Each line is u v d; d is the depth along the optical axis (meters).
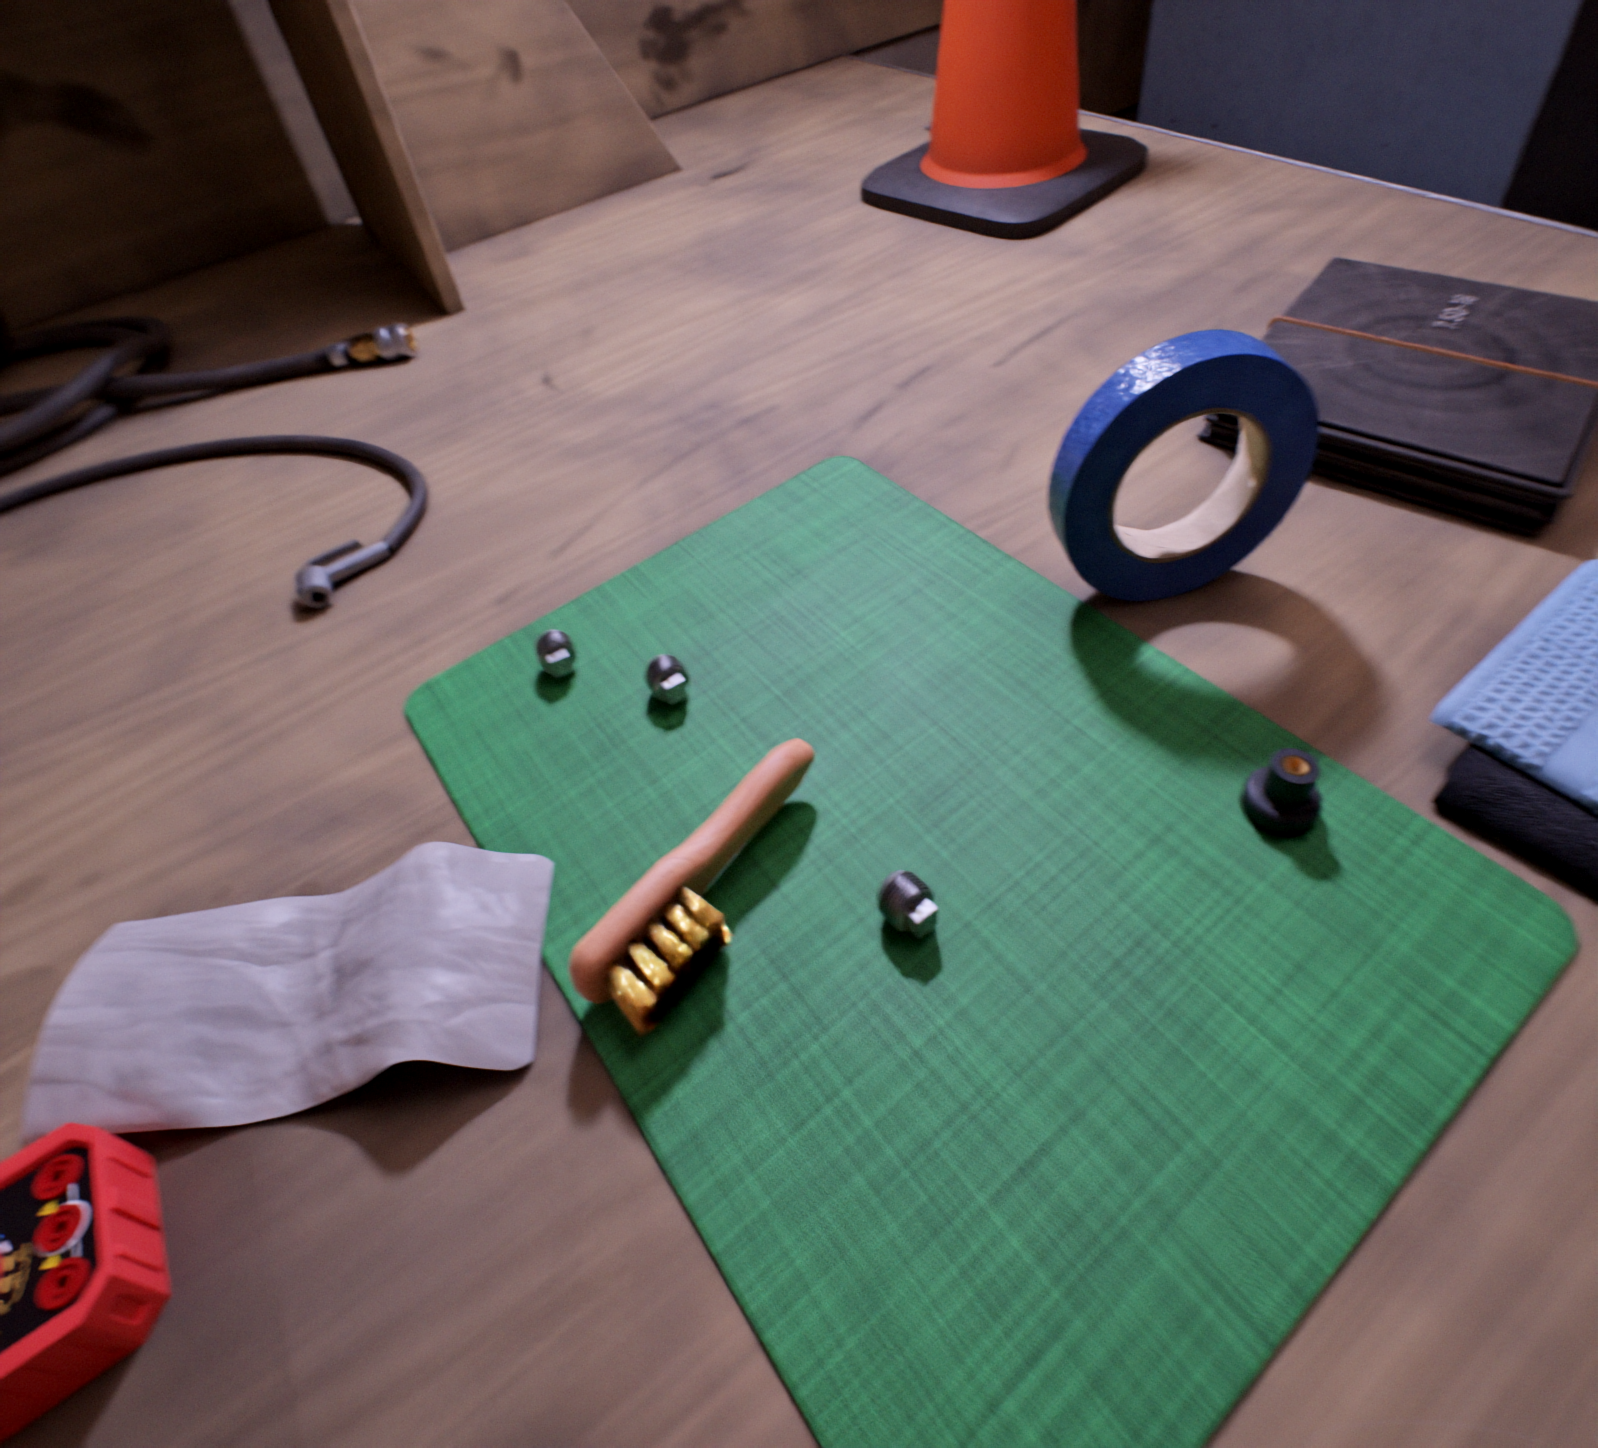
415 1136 0.334
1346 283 0.621
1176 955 0.345
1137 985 0.339
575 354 0.757
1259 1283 0.273
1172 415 0.401
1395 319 0.581
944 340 0.699
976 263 0.786
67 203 0.924
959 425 0.615
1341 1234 0.279
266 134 0.986
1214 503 0.464
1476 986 0.324
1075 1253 0.283
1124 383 0.401
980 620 0.481
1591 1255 0.269
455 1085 0.345
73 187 0.920
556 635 0.482
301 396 0.763
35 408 0.716
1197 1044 0.322
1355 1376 0.257
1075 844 0.382
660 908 0.348
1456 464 0.482
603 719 0.464
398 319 0.850
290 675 0.520
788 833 0.403
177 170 0.959
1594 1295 0.263
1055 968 0.347
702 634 0.499
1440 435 0.494
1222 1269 0.276
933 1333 0.274
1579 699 0.372
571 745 0.455
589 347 0.763
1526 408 0.502
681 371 0.715
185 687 0.523
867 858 0.390
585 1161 0.321
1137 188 0.856
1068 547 0.444
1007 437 0.599
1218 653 0.448
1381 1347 0.261
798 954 0.363
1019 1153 0.305
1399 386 0.530
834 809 0.409
